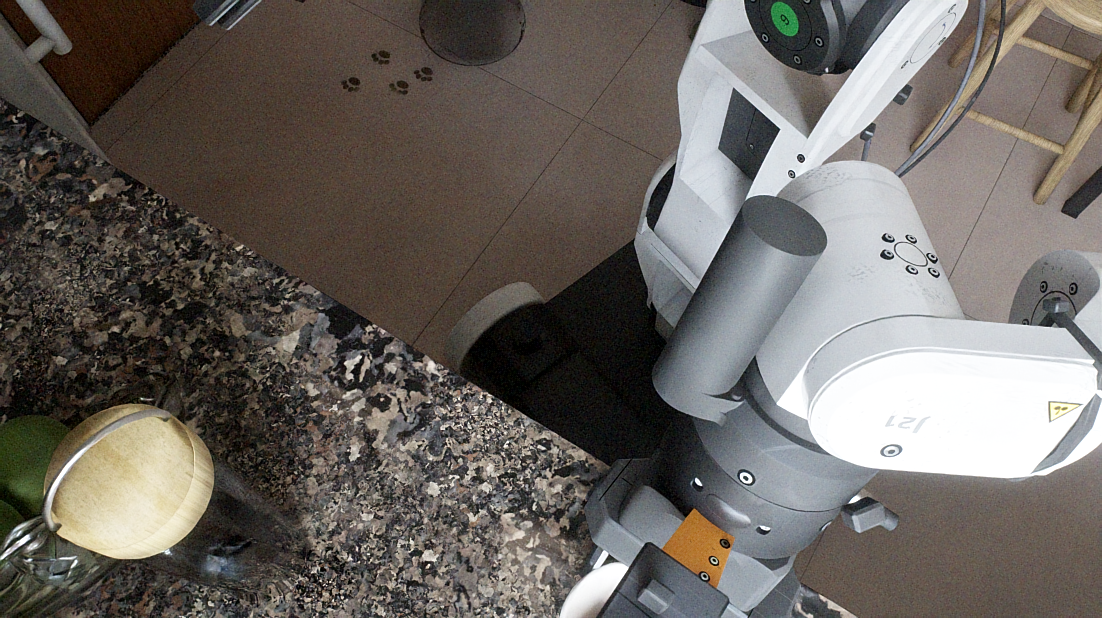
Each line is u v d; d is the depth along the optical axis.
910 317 0.305
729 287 0.329
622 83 1.891
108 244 0.707
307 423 0.643
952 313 0.313
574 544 0.607
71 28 1.684
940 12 0.653
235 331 0.674
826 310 0.324
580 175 1.792
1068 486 1.522
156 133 1.837
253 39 1.943
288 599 0.591
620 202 1.765
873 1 0.657
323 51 1.929
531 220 1.747
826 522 0.393
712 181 0.922
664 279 1.169
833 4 0.656
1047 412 0.306
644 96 1.877
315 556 0.603
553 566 0.600
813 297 0.334
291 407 0.649
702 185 0.920
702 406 0.369
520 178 1.789
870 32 0.665
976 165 1.802
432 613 0.587
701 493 0.394
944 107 1.697
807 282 0.341
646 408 1.404
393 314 1.661
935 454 0.324
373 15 1.972
